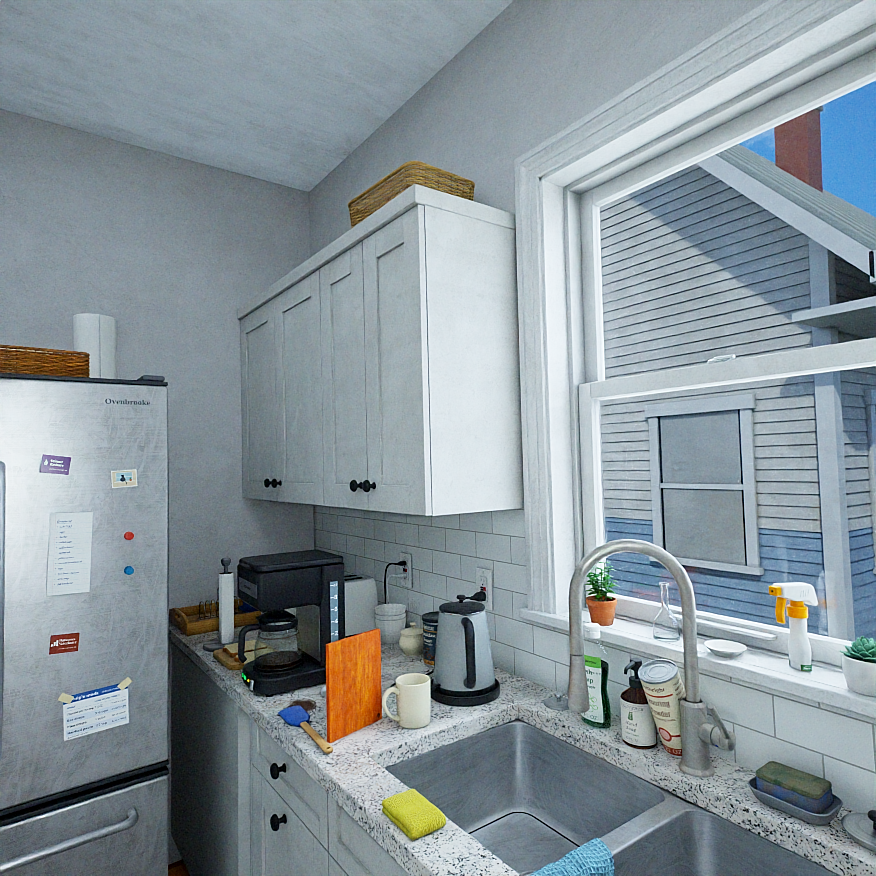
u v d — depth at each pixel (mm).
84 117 2186
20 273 2137
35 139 2184
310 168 2577
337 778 1135
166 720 1625
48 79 1978
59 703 1488
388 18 1734
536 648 1587
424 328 1464
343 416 1808
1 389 1449
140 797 1582
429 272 1478
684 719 1135
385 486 1593
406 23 1755
